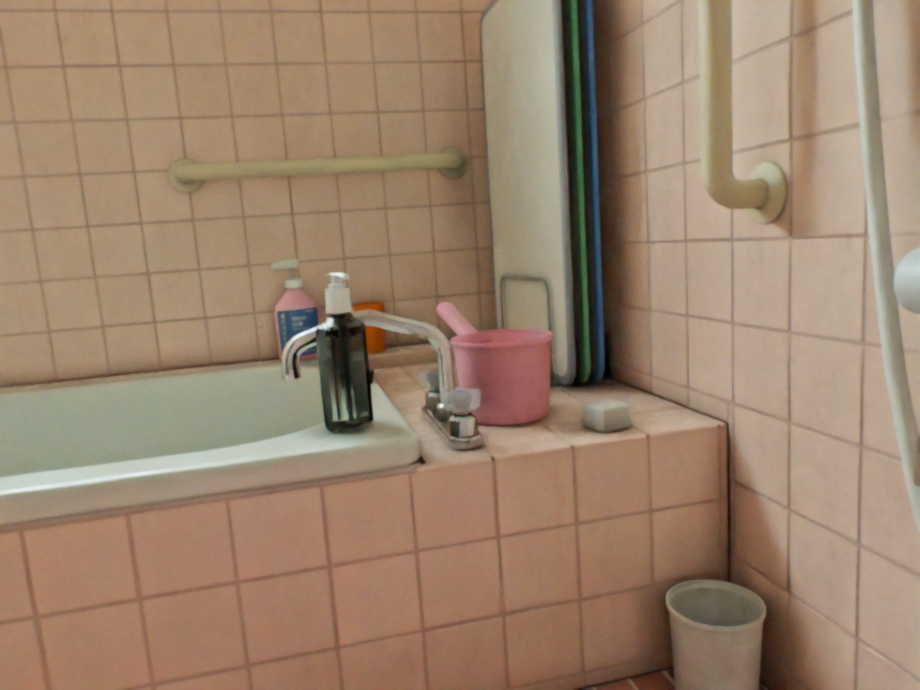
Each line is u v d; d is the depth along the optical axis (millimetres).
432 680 839
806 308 732
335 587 794
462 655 843
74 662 737
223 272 1467
